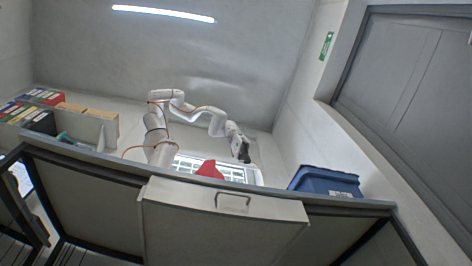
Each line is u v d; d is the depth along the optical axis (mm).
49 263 664
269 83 2397
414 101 897
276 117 2612
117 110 2202
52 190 653
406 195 747
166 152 820
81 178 611
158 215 566
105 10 1882
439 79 735
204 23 2035
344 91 1615
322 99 1794
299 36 2102
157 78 2343
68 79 2275
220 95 2472
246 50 2196
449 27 657
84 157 563
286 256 883
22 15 1632
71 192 652
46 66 2150
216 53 2211
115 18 1943
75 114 1449
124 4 1871
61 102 1557
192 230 604
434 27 748
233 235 619
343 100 1614
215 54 2217
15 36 1642
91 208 696
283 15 1986
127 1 1856
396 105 1034
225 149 2060
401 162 920
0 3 1284
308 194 670
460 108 614
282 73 2332
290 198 651
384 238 742
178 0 1894
